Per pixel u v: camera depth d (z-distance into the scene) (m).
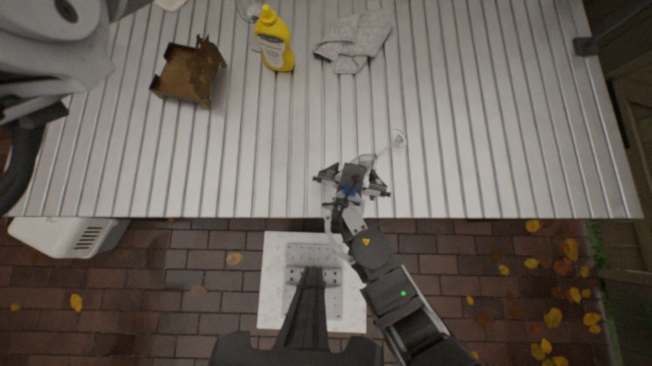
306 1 0.782
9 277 1.273
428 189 0.648
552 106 0.695
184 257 1.289
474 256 1.280
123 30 0.762
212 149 0.674
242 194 0.645
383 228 1.315
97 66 0.079
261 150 0.672
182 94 0.675
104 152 0.674
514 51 0.736
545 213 0.629
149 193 0.651
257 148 0.686
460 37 0.748
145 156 0.670
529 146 0.670
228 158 0.668
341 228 0.381
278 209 0.636
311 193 0.645
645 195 1.073
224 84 0.718
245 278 1.264
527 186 0.645
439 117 0.690
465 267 1.269
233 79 0.721
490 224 1.316
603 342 1.189
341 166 0.662
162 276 1.269
